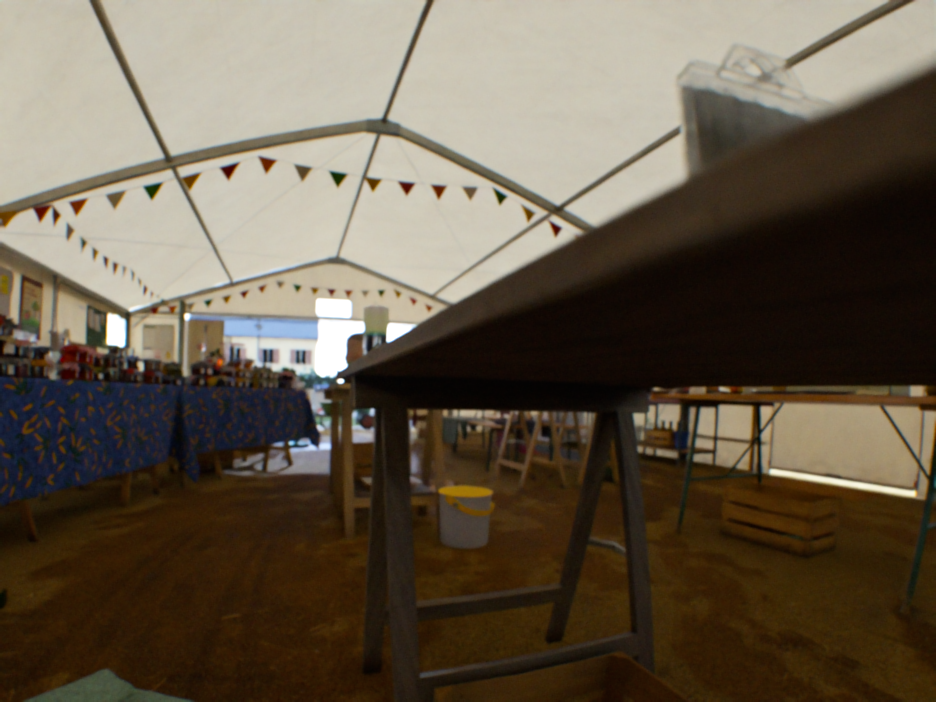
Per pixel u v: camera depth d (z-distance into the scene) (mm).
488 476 4169
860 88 2128
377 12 2762
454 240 6696
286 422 4262
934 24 1473
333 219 6901
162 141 3394
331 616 1395
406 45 3252
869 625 1187
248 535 2188
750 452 4660
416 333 373
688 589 1600
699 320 205
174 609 1353
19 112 2417
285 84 3304
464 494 2139
